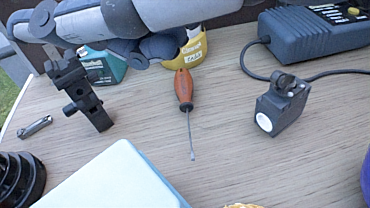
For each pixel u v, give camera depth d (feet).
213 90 0.952
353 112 0.753
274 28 0.943
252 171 0.673
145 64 0.313
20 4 0.965
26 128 0.934
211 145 0.764
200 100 0.922
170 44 0.285
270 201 0.599
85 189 0.399
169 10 0.179
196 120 0.852
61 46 0.233
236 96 0.906
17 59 2.904
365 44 0.959
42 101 1.107
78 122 0.947
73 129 0.922
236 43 1.179
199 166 0.716
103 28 0.199
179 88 0.877
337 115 0.758
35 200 0.679
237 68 1.030
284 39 0.881
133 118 0.911
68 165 0.793
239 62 1.059
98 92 1.072
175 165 0.732
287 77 0.566
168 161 0.747
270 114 0.676
